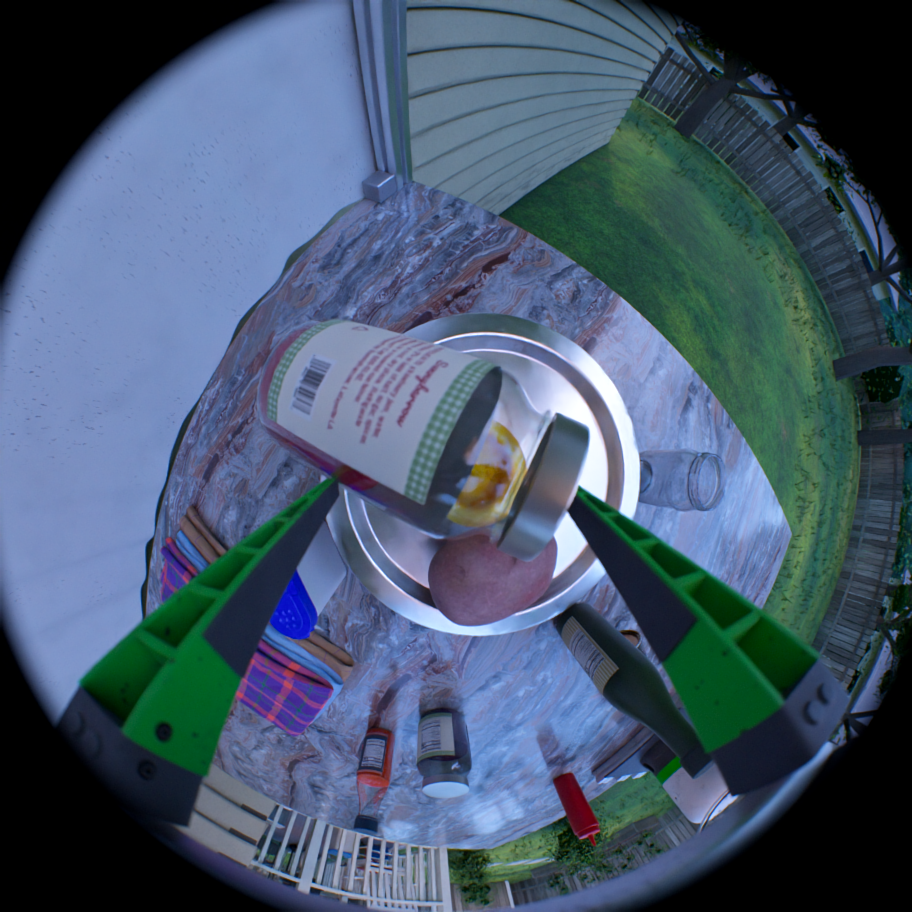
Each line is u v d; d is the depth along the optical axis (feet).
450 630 0.624
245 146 0.329
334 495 0.309
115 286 0.268
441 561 0.529
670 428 1.090
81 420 0.328
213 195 0.383
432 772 0.694
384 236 0.982
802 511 4.400
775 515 1.210
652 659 1.082
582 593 0.657
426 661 0.975
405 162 0.840
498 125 1.546
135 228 0.222
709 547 1.117
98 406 0.391
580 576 0.654
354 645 0.949
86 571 0.390
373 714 0.944
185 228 0.385
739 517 1.149
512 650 1.008
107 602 0.514
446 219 1.009
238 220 0.550
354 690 0.941
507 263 1.029
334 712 0.925
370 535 0.642
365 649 0.953
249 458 0.924
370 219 0.977
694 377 1.115
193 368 0.778
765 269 4.528
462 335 0.634
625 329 1.075
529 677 1.014
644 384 1.078
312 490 0.282
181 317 0.596
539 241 1.046
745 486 1.157
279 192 0.607
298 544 0.213
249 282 0.809
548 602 0.644
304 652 0.880
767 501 1.192
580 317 1.054
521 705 1.009
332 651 0.910
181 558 0.776
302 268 0.948
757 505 1.175
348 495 0.611
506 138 1.845
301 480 0.945
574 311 1.052
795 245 5.303
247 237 0.639
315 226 0.911
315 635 0.908
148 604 0.815
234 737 0.829
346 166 0.733
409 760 0.949
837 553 5.463
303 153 0.533
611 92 1.624
